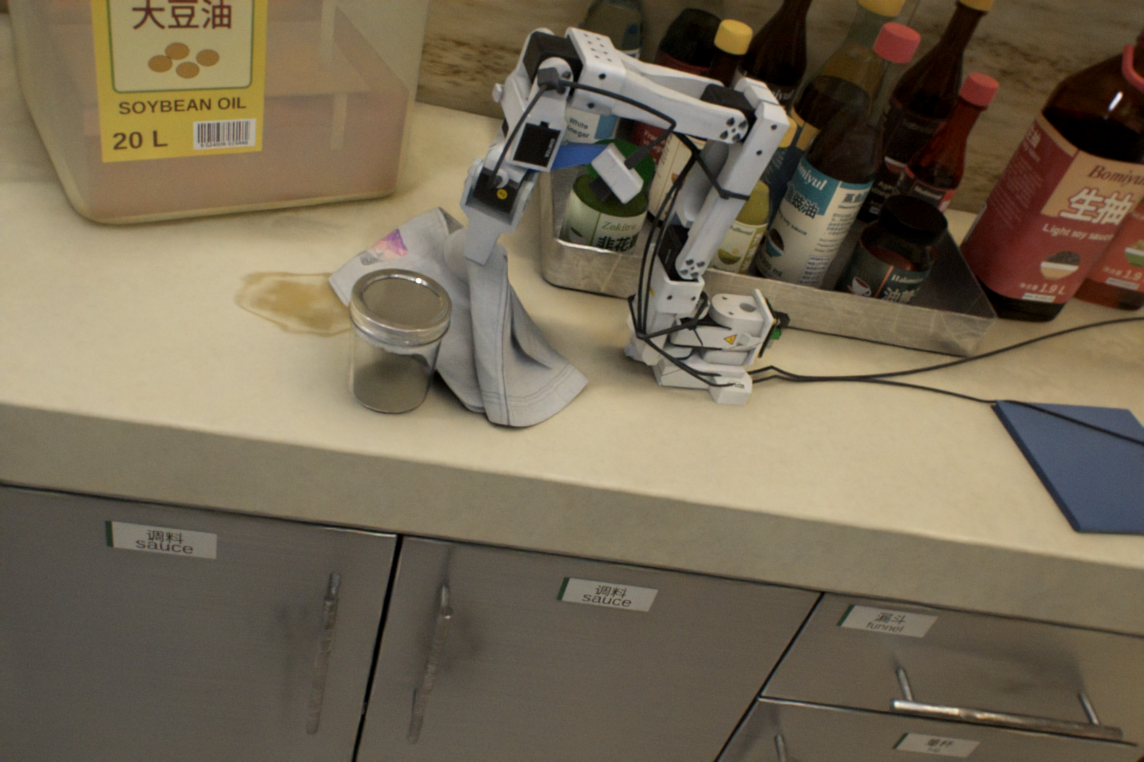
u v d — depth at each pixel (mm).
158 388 735
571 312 918
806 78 1140
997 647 956
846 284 996
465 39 1103
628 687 991
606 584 884
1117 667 980
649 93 672
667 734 1048
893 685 995
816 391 914
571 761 1080
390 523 788
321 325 825
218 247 869
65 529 821
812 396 907
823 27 1103
